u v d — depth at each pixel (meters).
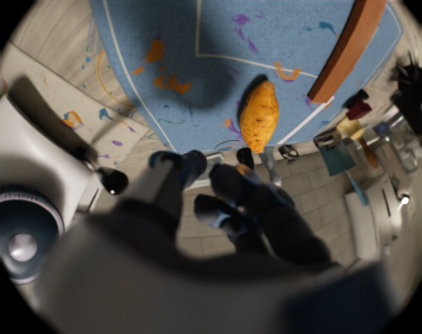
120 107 0.103
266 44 0.069
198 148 0.229
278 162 0.383
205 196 0.073
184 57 0.076
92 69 0.051
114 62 0.057
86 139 0.125
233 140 0.217
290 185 0.338
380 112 0.135
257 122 0.118
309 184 0.327
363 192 0.190
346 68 0.061
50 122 0.058
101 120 0.107
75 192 0.103
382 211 0.121
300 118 0.175
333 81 0.083
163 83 0.094
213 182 0.056
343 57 0.051
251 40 0.066
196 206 0.068
